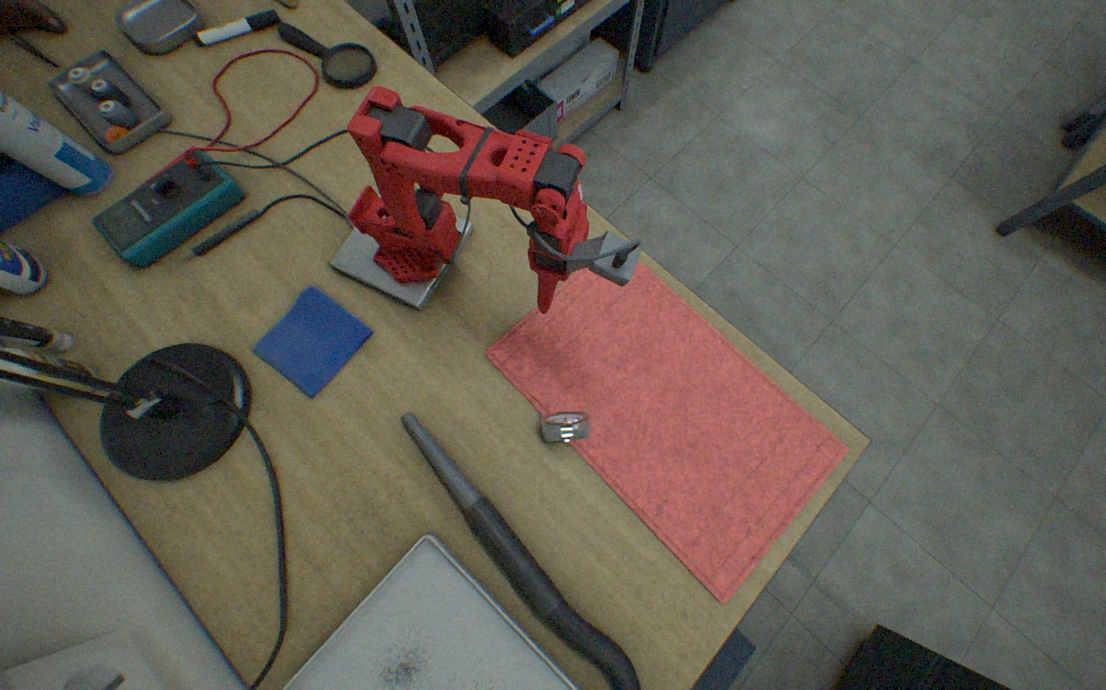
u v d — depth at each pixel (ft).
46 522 1.379
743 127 5.876
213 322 1.830
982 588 4.283
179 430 1.633
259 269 1.906
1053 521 4.482
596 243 1.194
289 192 2.023
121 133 2.044
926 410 4.793
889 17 6.542
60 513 1.437
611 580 1.578
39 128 1.735
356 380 1.772
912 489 4.543
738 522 1.639
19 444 1.514
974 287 5.248
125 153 2.065
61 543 1.365
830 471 1.701
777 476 1.691
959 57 6.336
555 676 1.477
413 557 1.573
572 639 1.438
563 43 4.126
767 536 1.627
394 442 1.704
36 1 2.206
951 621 4.192
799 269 5.267
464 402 1.756
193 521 1.605
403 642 1.496
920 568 4.323
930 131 5.927
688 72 6.138
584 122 5.443
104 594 1.347
